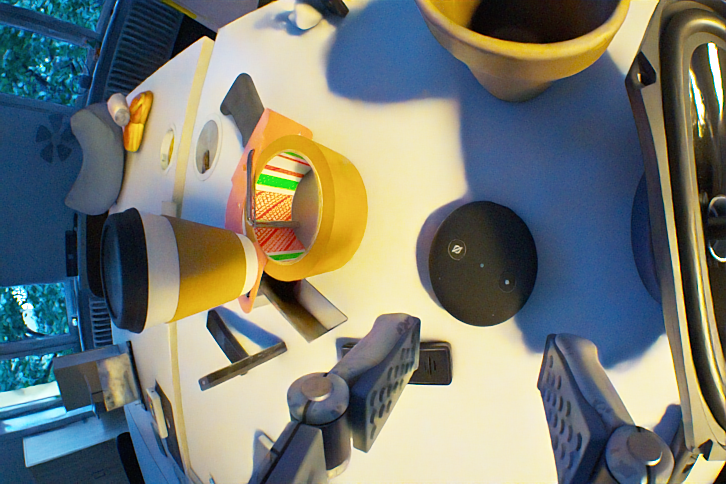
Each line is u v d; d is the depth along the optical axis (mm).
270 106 278
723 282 59
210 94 349
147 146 484
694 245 55
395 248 208
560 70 82
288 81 265
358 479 224
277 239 223
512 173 166
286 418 268
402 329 66
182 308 127
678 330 56
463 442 178
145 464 745
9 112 758
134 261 98
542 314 156
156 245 111
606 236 134
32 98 1002
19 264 1041
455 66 183
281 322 267
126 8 1438
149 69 1838
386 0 210
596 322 136
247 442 311
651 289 109
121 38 1466
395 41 206
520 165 163
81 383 559
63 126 1273
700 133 60
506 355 167
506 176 168
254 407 296
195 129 368
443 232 176
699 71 51
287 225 232
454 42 97
